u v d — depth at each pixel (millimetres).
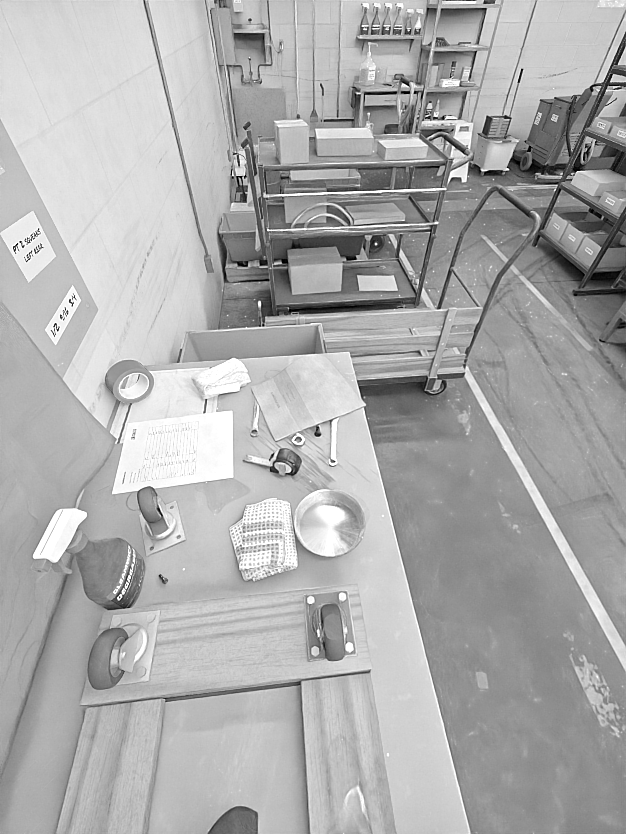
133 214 1274
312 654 585
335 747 536
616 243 3023
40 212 748
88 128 1005
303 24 4331
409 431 2063
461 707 1259
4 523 524
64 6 930
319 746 537
